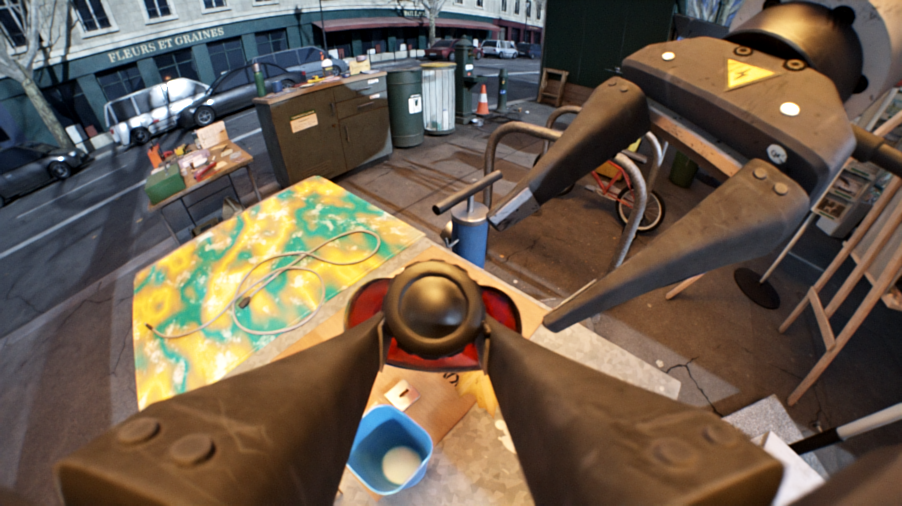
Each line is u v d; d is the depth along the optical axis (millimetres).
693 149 96
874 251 560
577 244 1809
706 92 76
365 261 504
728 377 1010
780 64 59
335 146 2271
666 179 2708
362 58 2210
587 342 375
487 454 270
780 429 721
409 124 2847
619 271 86
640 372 330
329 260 506
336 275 477
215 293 437
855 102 56
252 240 557
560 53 4600
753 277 1483
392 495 235
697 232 72
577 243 1817
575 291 1504
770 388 917
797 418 776
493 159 1307
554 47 4601
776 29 57
